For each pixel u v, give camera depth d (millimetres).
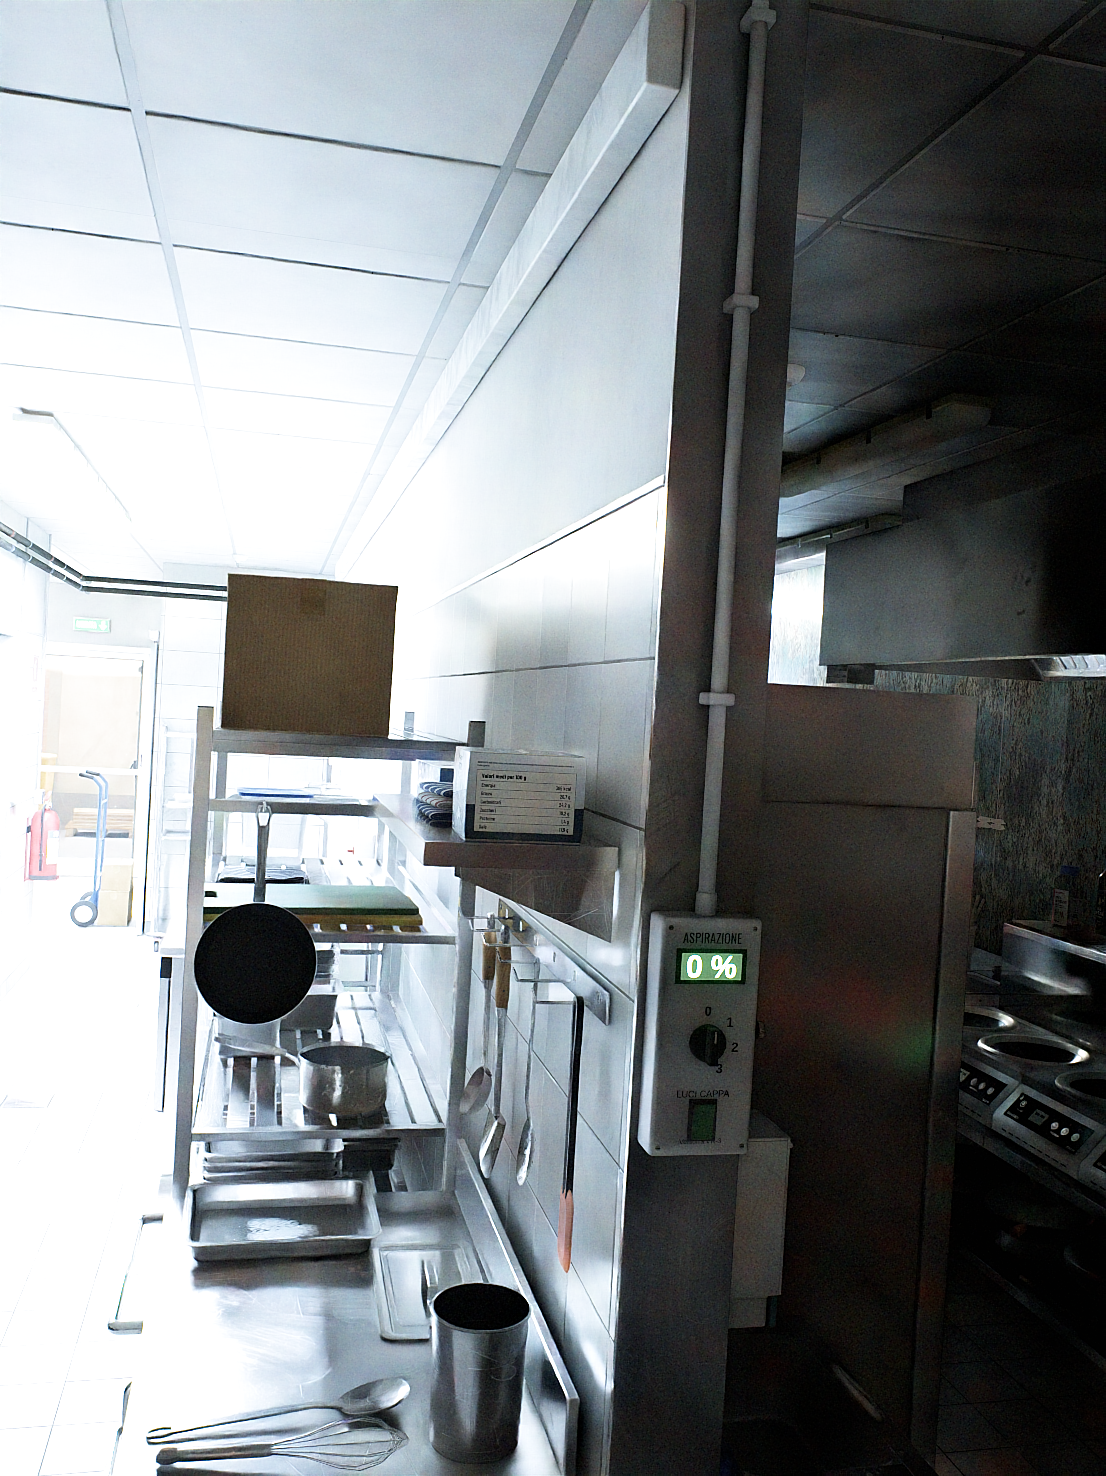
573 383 1907
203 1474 1472
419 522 3834
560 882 1508
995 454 4012
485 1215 2054
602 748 1622
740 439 1399
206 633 9123
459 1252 2105
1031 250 2326
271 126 1984
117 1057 6071
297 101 1896
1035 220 2175
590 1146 1578
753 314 1429
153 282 2786
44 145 2104
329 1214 2228
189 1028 2287
